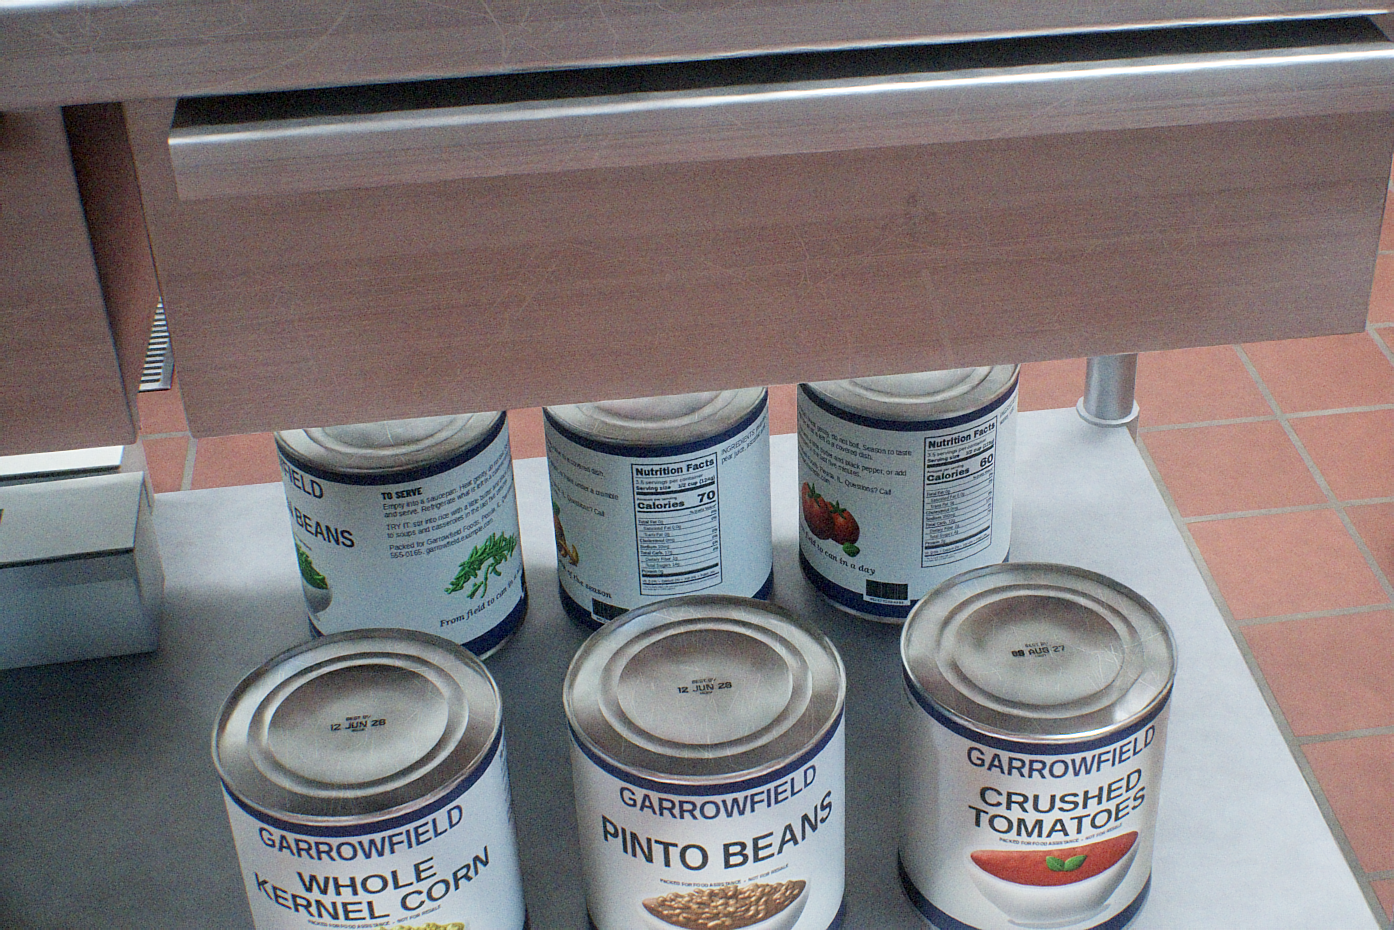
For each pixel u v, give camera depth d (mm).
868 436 1380
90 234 745
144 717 1383
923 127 737
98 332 766
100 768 1342
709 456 1360
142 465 1557
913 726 1162
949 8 717
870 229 795
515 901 1177
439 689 1141
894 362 831
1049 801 1129
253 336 777
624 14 699
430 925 1113
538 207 767
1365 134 807
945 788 1154
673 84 727
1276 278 838
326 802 1068
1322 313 851
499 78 733
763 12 707
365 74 696
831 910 1195
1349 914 1232
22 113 714
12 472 1463
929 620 1191
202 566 1523
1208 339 849
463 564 1381
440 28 691
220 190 706
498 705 1125
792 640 1176
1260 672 1786
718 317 806
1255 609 1859
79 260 748
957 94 731
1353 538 1947
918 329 824
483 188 759
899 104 730
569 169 723
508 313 790
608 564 1405
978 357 836
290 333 779
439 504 1345
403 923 1103
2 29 666
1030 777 1120
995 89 733
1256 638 1825
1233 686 1406
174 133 697
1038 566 1230
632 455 1347
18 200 732
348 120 705
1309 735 1719
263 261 761
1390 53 751
